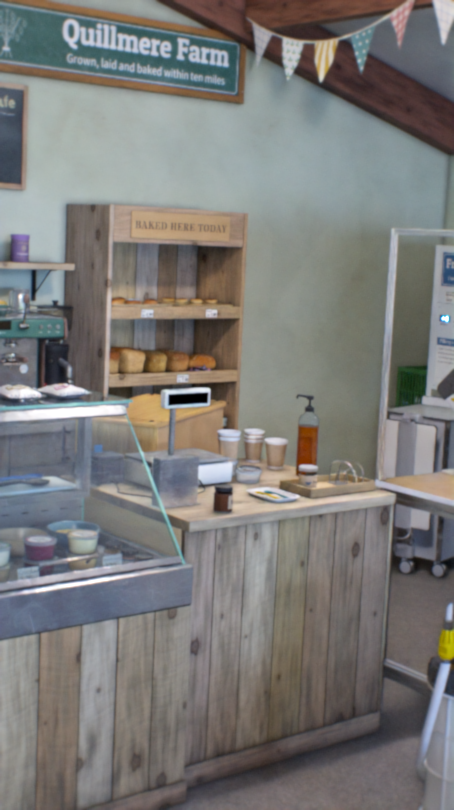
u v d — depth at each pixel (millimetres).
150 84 6479
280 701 4234
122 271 6541
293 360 7411
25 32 6004
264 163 7068
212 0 6545
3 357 5736
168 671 3802
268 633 4156
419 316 8047
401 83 7495
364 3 5975
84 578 3606
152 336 6719
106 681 3661
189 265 6810
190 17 6586
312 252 7389
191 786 4012
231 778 4091
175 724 3848
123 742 3729
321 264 7448
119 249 6511
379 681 4538
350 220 7548
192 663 3964
